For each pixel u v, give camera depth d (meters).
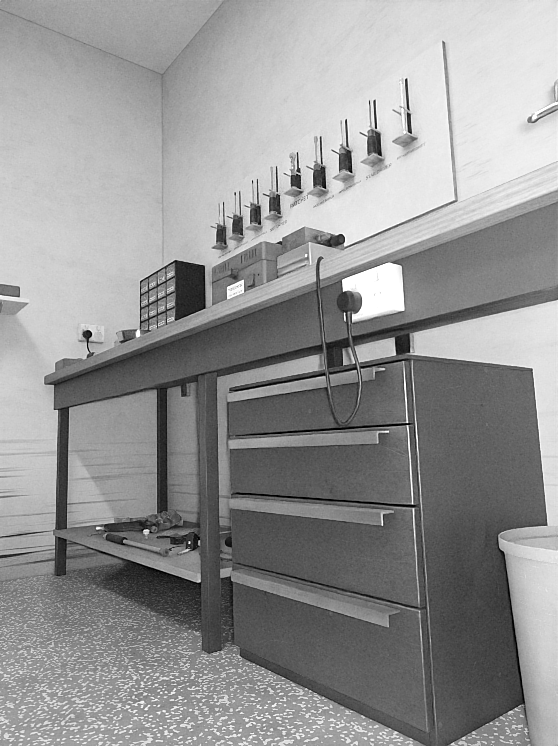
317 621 1.220
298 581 1.277
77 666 1.443
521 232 0.847
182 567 1.637
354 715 1.131
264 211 2.373
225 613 1.869
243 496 1.469
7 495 2.527
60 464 2.605
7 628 1.784
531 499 1.274
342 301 1.048
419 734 1.020
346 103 2.035
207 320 1.489
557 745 0.873
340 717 1.125
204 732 1.083
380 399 1.115
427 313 0.975
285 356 2.085
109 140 3.055
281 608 1.319
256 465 1.431
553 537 1.104
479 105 1.595
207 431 1.584
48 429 2.670
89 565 2.690
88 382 2.299
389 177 1.826
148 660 1.469
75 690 1.296
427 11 1.764
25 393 2.629
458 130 1.646
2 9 2.797
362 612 1.074
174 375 1.706
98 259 2.929
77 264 2.858
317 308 1.204
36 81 2.854
